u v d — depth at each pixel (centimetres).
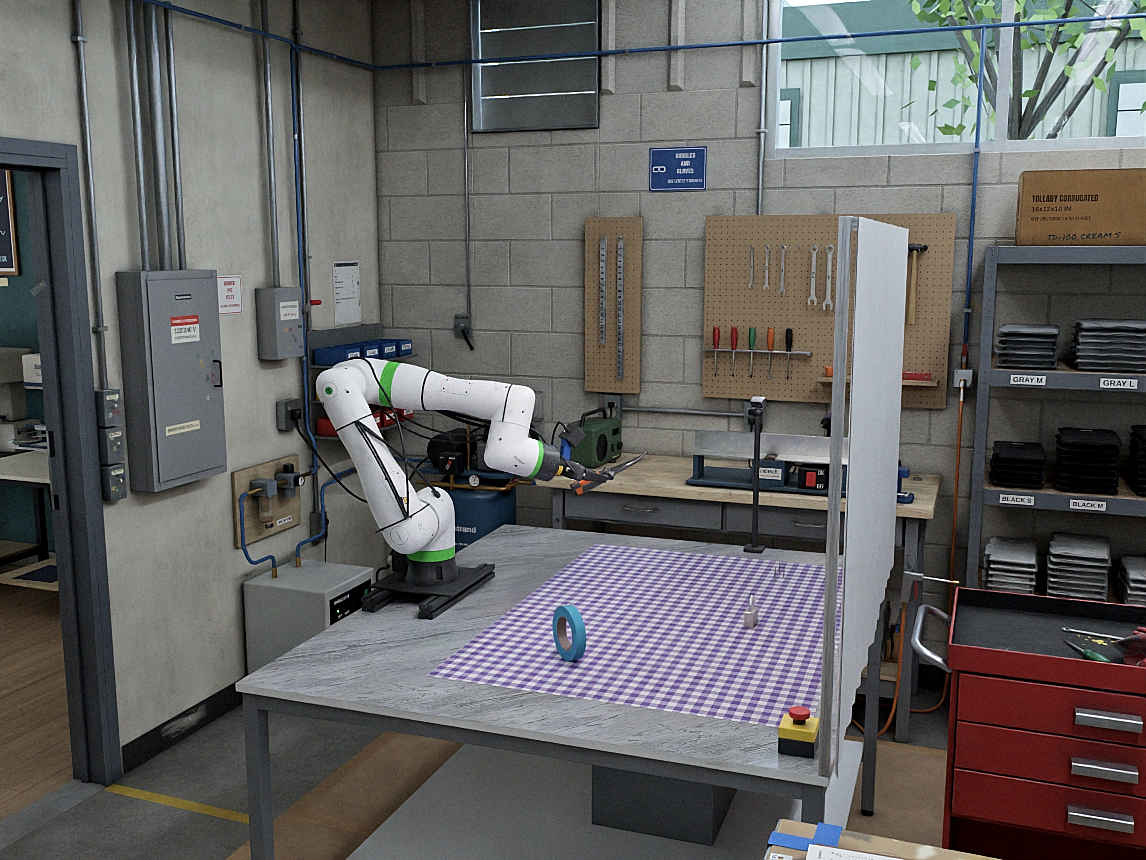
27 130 328.0
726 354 457.2
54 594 577.6
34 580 533.2
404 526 280.9
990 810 248.9
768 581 319.1
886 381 268.2
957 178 420.4
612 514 431.9
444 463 462.4
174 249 389.1
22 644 505.0
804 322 443.6
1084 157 403.8
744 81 441.7
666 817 294.4
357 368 290.2
